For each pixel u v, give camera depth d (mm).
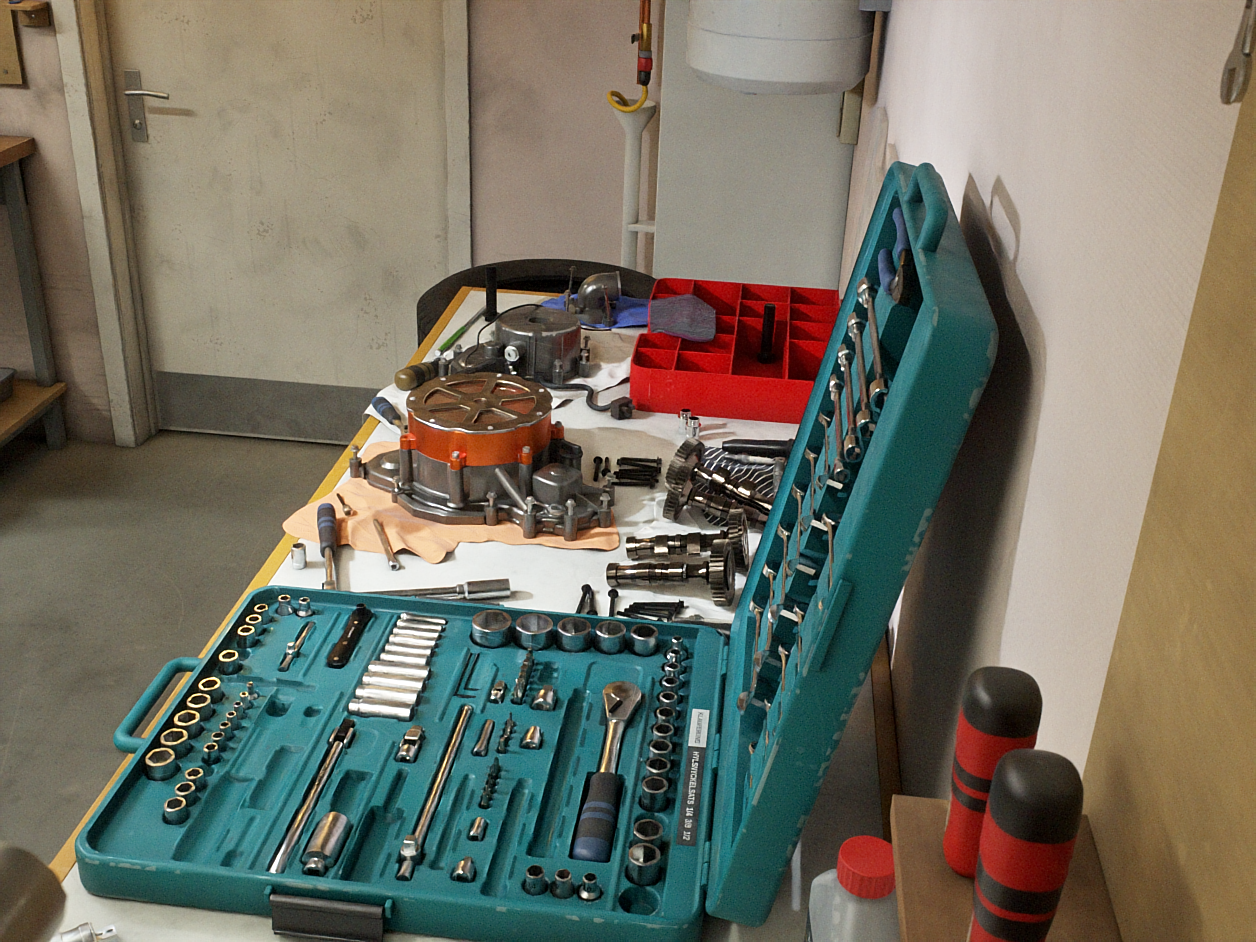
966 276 948
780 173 3135
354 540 1722
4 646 3050
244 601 1509
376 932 1118
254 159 3676
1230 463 456
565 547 1731
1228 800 432
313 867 1154
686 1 2993
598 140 3432
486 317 2459
